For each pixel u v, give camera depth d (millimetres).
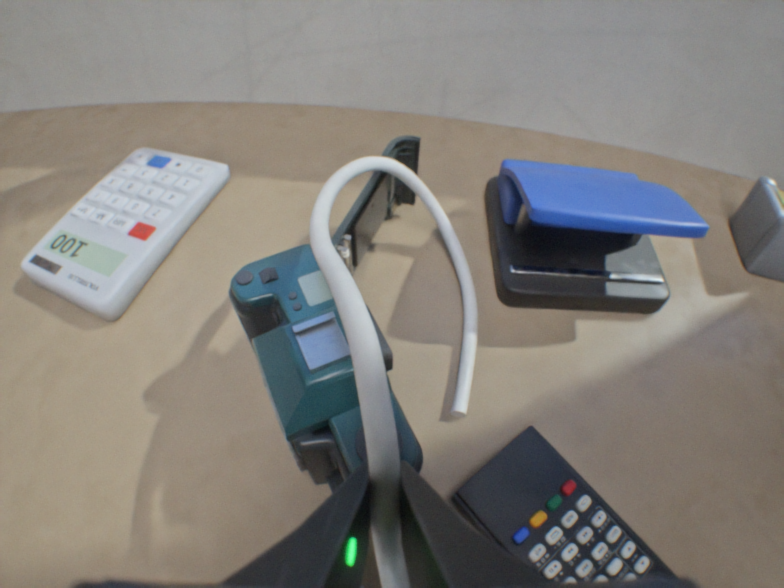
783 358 246
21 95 402
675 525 189
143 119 383
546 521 175
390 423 108
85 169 340
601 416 225
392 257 286
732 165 360
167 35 345
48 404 217
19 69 373
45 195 321
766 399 228
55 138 373
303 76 372
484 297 269
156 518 188
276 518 193
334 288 133
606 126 363
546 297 254
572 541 169
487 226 304
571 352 248
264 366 159
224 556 181
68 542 175
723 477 202
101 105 405
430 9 309
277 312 186
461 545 75
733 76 293
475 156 350
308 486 203
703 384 236
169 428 215
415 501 93
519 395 233
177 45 353
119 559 174
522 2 292
